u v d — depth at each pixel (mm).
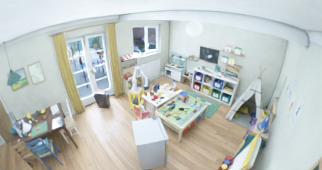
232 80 3397
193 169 1937
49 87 2494
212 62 4020
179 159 2161
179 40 4723
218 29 3519
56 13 668
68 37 2556
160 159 1890
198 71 4054
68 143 2225
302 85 829
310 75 658
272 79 2717
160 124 1938
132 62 4203
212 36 3742
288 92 1327
